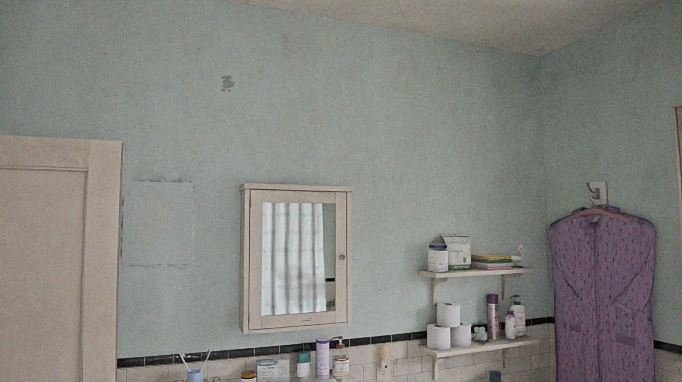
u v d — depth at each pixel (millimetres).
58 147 1418
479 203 2292
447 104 2269
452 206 2230
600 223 2058
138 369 1660
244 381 1716
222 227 1818
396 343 2059
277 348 1846
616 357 1954
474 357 2209
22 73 1594
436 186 2205
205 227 1794
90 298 1414
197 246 1777
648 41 1909
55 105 1628
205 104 1832
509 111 2415
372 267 2046
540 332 2376
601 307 2038
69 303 1401
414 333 2085
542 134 2491
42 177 1404
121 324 1652
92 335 1406
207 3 1867
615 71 2068
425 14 2038
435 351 1974
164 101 1774
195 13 1845
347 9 1993
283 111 1951
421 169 2182
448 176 2236
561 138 2376
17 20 1599
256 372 1795
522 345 2152
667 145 1826
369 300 2027
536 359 2352
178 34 1813
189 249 1765
